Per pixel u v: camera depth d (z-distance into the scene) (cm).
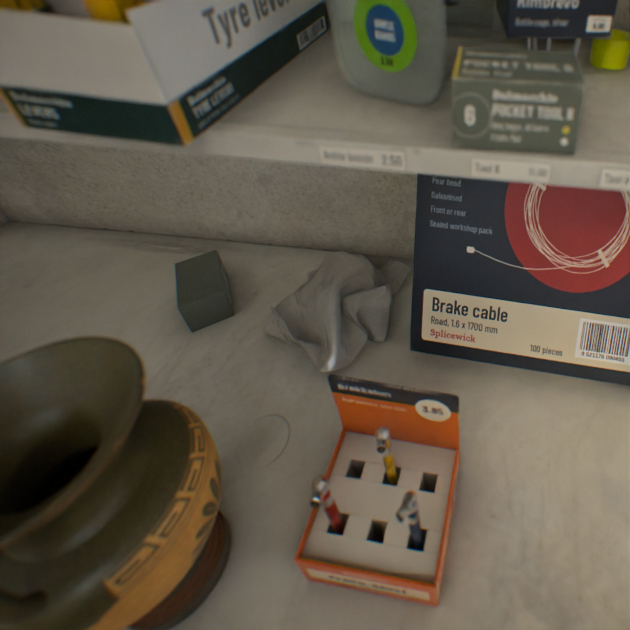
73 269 72.5
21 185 75.5
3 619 26.2
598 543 46.5
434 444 48.1
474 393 58.7
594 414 57.0
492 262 55.8
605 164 32.0
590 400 58.5
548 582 43.9
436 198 54.9
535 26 37.2
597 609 42.5
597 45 44.9
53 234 78.4
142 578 31.3
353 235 75.4
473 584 43.6
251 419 55.0
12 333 63.4
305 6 46.2
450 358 62.5
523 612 42.2
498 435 54.6
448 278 57.0
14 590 28.8
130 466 33.1
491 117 31.1
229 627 40.9
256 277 72.5
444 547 42.5
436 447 48.3
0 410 31.0
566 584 43.8
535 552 45.7
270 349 62.5
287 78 41.2
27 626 28.3
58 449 33.0
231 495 48.7
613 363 56.8
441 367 61.4
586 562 45.2
